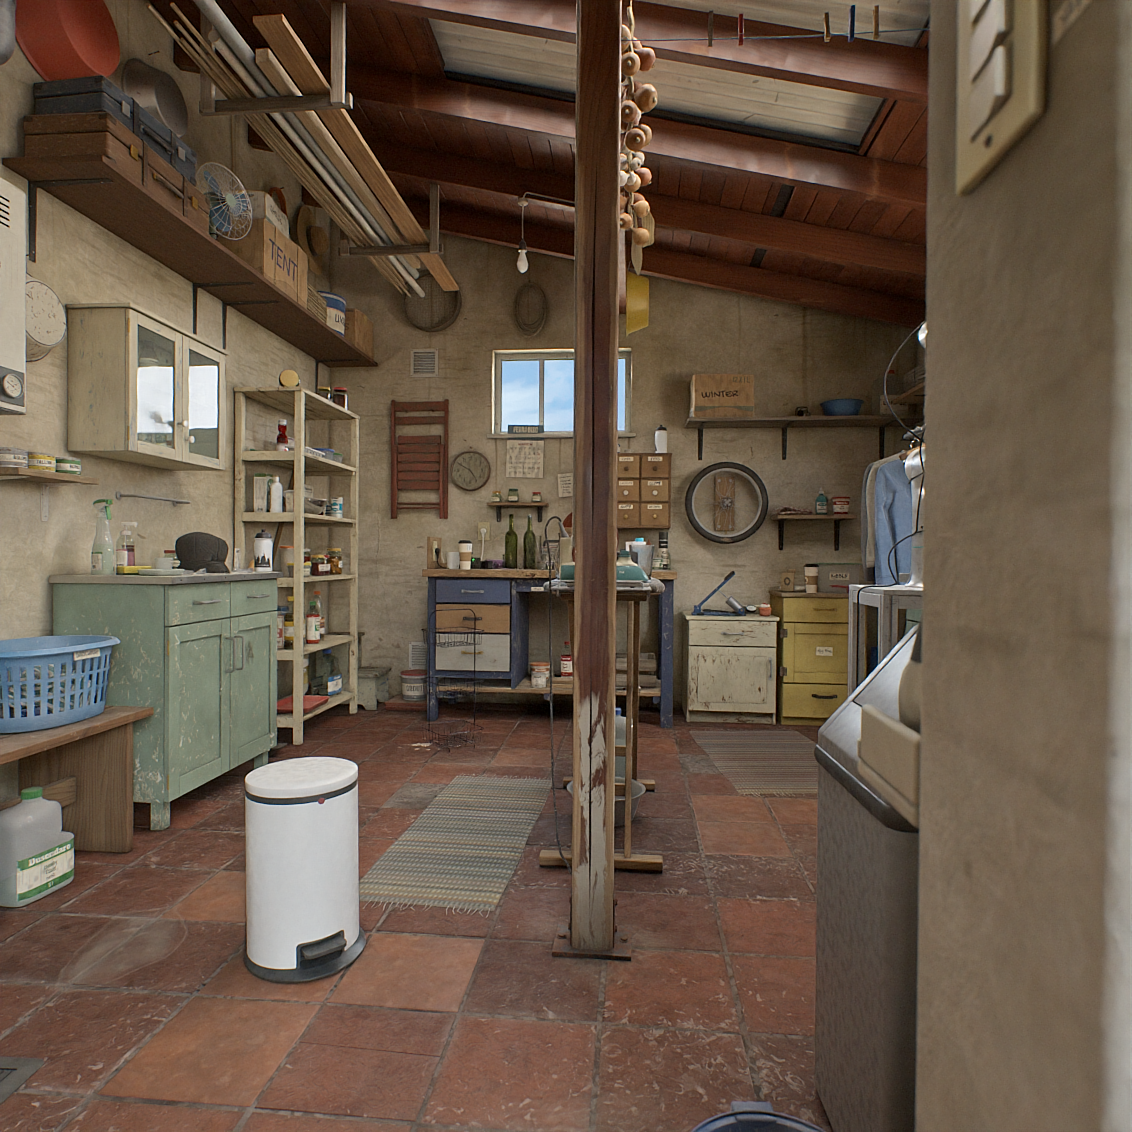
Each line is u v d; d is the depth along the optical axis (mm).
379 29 2813
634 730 2693
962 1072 388
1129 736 267
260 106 2548
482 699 4704
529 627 4671
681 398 4565
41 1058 1364
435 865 2217
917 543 2121
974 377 382
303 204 4384
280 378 3626
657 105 2968
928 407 441
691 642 4158
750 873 2187
